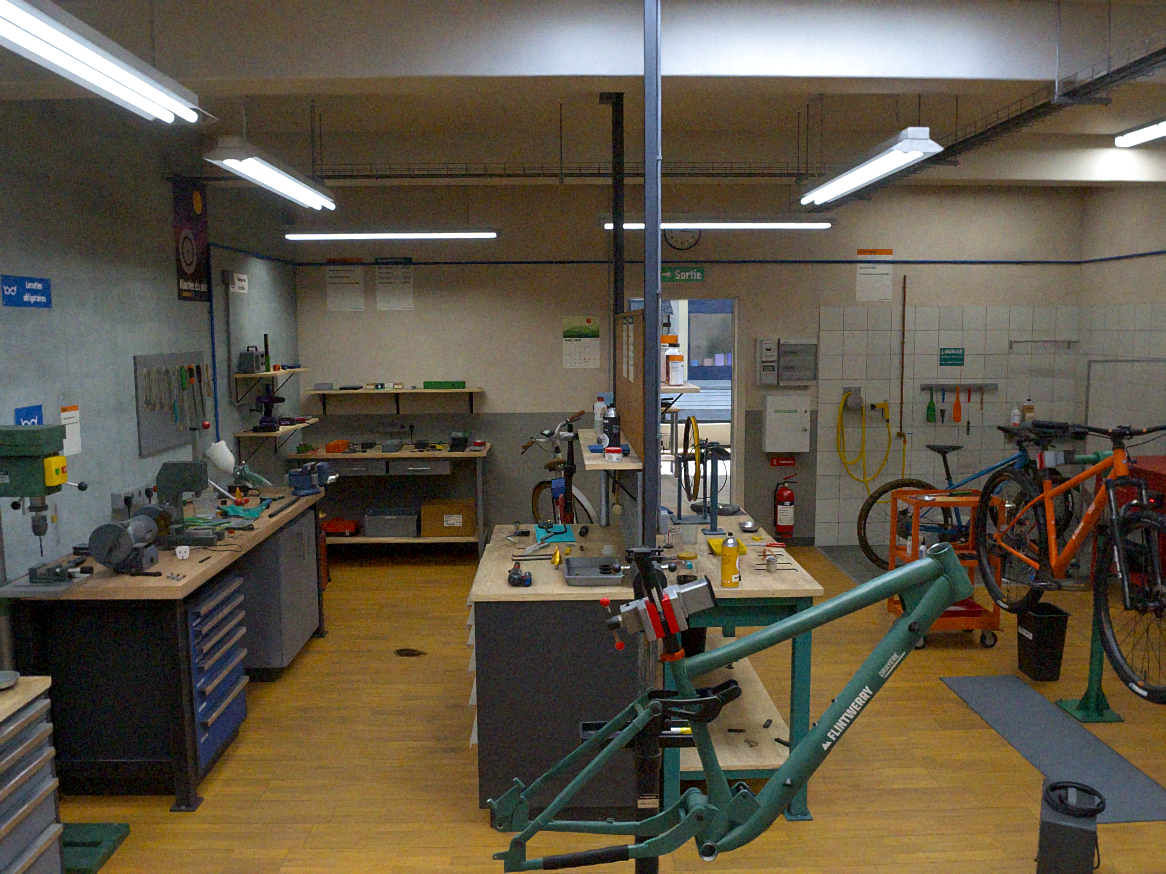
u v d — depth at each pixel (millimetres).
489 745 3417
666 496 10306
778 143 5604
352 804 3642
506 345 7662
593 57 3308
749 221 6041
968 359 7761
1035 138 5636
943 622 5285
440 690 4809
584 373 7704
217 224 5794
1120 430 3650
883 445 7828
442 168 5081
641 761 2251
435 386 7512
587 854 1906
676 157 5599
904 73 3340
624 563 3764
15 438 3001
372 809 3604
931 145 3469
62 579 3141
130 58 2426
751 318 7685
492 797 3441
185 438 5227
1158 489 5801
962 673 4966
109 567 3735
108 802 3643
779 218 6079
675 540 4163
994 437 7844
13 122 3564
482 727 3409
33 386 3711
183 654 3552
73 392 4028
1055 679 4835
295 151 5539
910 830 3412
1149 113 5069
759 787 3759
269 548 4841
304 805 3633
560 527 4434
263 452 6686
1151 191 6736
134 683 3635
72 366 4021
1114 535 3598
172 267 5102
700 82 3404
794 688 3454
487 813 3573
